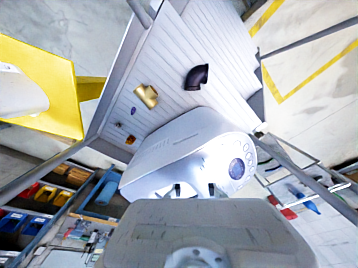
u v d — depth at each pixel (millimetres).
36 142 1654
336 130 1676
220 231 100
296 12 946
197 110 362
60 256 1341
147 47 314
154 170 214
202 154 194
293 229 90
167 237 100
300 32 1021
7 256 987
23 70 320
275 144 1553
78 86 487
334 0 912
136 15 230
